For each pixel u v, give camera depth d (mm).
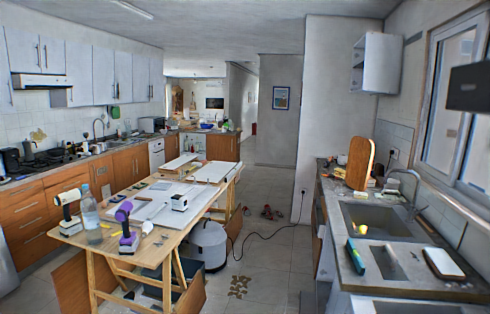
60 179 2115
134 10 2258
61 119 2601
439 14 1262
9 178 1653
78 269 1399
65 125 2672
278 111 5355
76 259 1373
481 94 425
